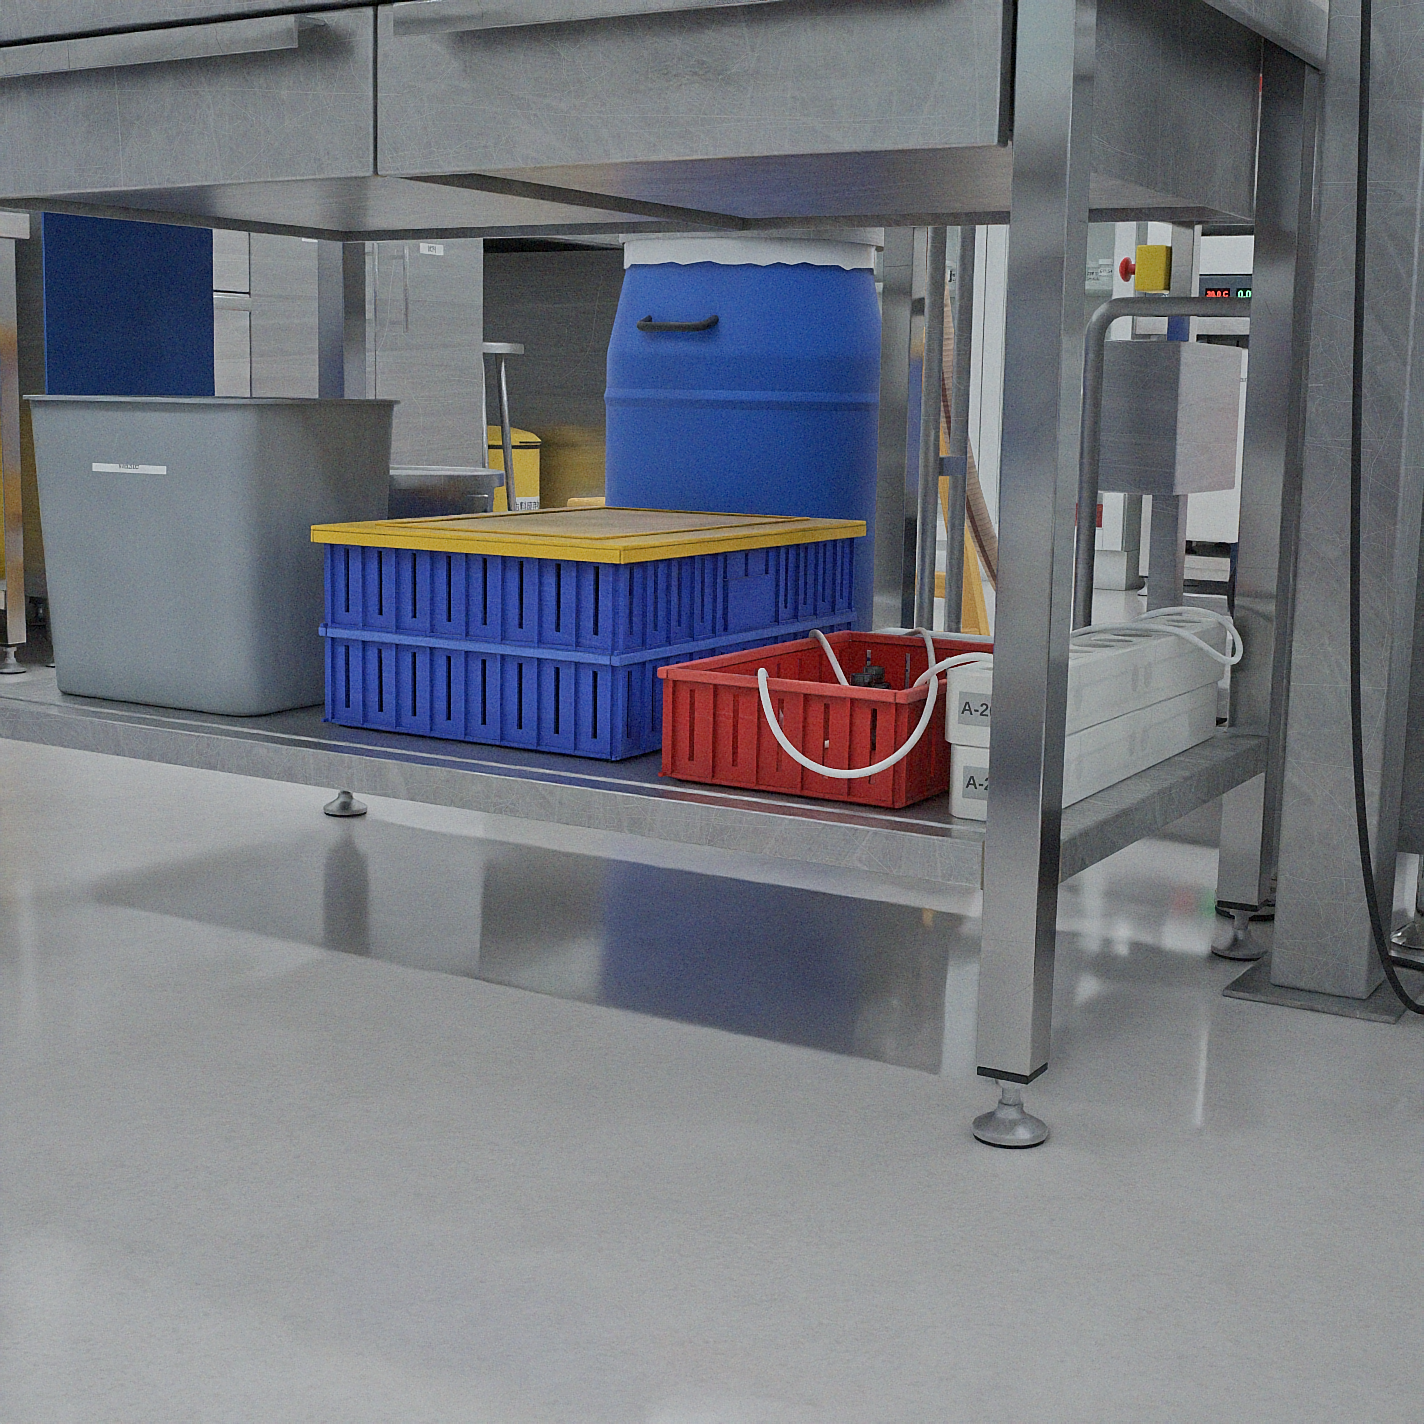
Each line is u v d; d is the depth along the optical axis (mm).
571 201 1685
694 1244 1157
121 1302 1066
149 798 2361
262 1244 1143
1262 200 1675
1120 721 1498
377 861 2073
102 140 1609
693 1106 1381
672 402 2640
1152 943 1816
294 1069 1438
